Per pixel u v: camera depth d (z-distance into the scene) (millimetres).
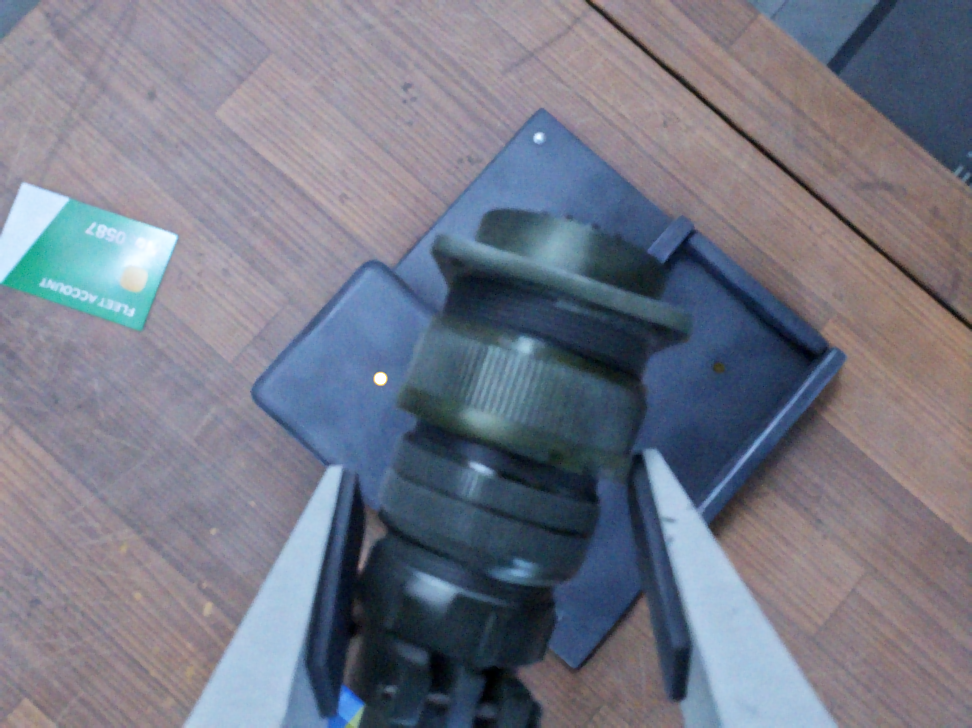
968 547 442
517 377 97
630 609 433
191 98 450
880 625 437
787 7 1440
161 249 441
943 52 1436
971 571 441
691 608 91
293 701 86
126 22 453
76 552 427
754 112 460
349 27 457
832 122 461
